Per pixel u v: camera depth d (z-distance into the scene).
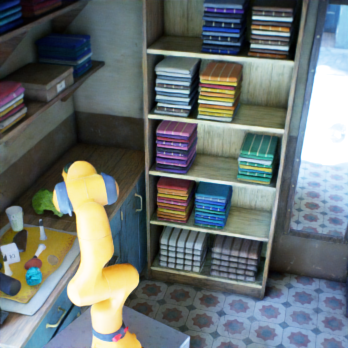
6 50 2.362
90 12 3.020
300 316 3.336
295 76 2.589
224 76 2.726
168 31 2.954
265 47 2.573
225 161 3.244
